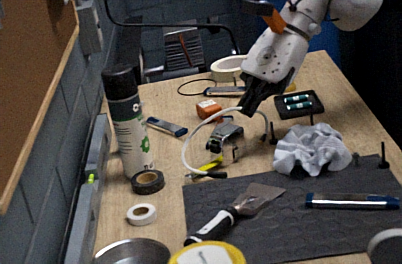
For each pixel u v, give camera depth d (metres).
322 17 1.178
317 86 1.443
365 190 1.028
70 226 1.140
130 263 1.014
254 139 1.290
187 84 1.657
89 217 1.085
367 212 0.975
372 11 1.123
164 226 1.088
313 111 1.232
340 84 1.422
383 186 1.025
